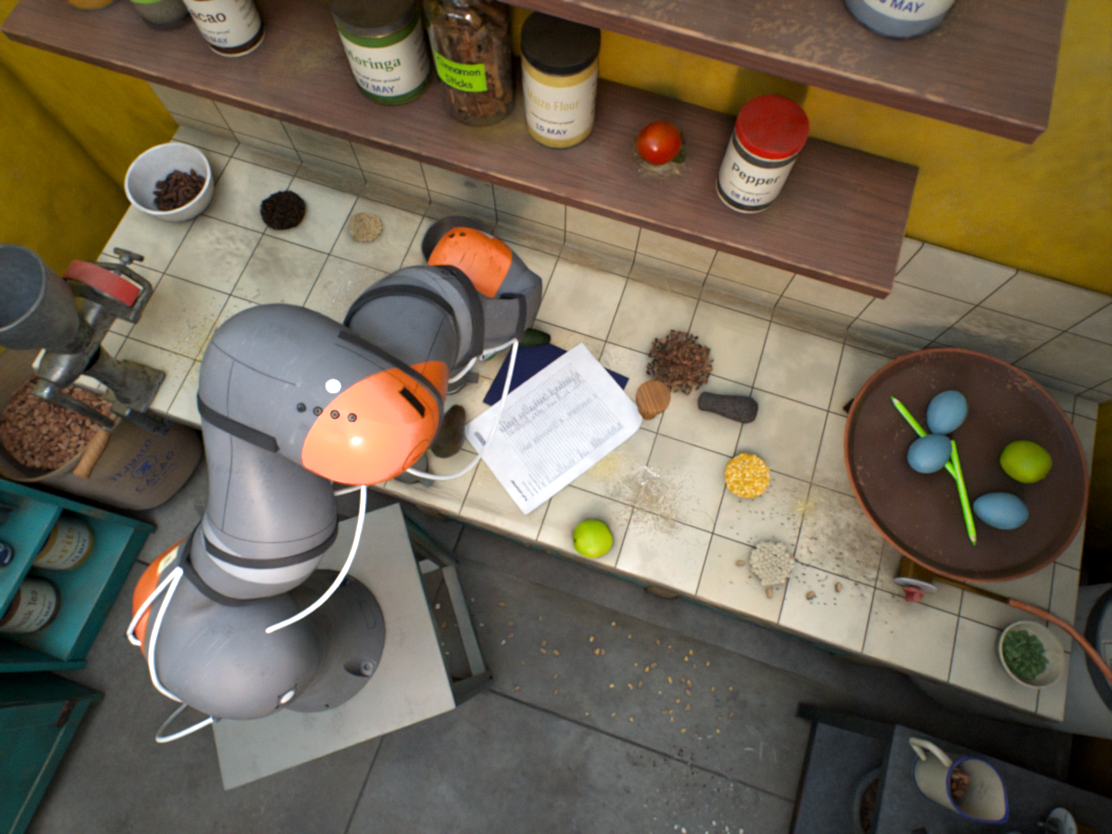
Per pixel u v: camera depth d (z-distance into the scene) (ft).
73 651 6.404
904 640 4.044
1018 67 2.171
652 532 4.223
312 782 6.340
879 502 3.876
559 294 4.701
